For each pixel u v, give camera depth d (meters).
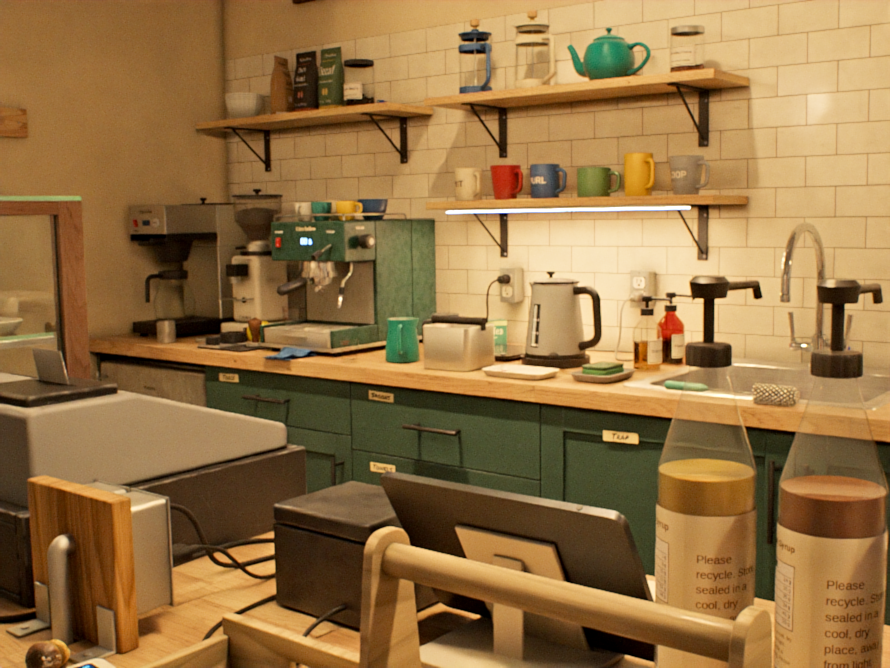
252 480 1.259
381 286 3.039
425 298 3.201
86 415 1.087
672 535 0.770
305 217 3.089
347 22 3.492
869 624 0.706
